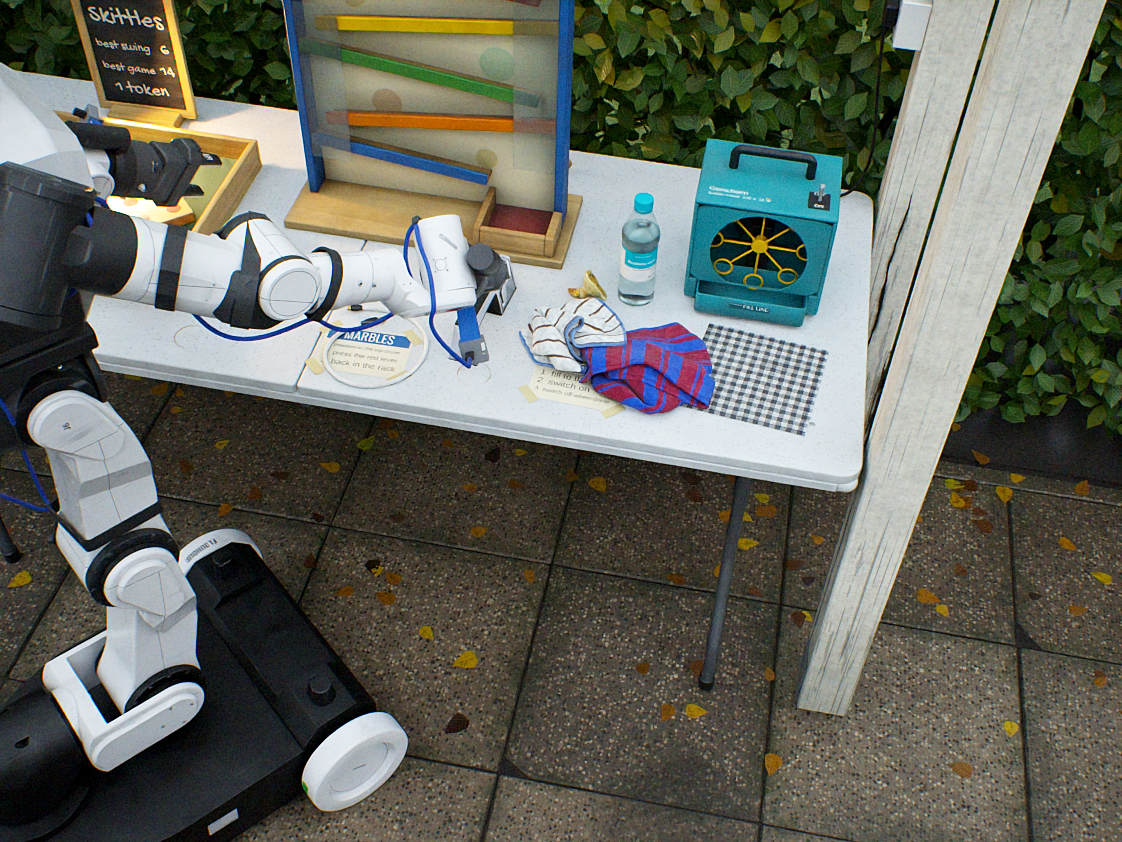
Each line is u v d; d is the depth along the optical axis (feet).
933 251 5.454
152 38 7.818
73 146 4.528
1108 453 9.874
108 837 6.836
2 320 4.061
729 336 7.030
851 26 9.391
